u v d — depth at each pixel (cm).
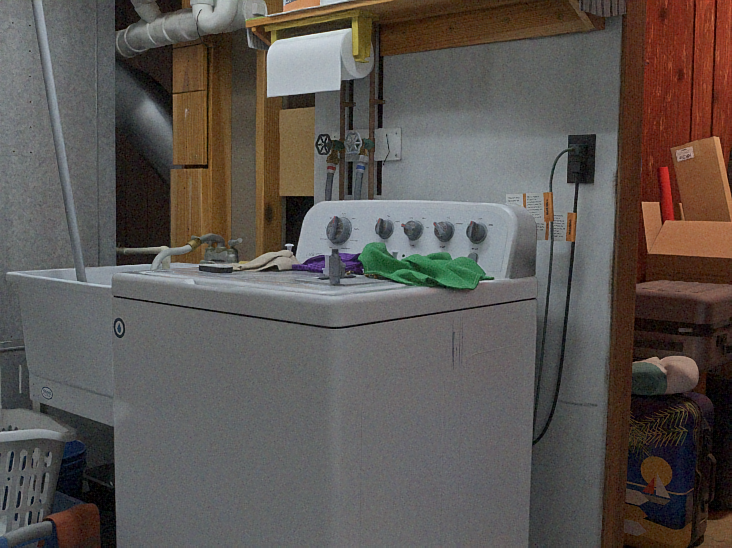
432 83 227.9
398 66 235.0
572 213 201.1
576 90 201.1
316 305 147.2
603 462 202.4
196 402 170.5
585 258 202.3
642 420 248.5
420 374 164.0
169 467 177.9
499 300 183.9
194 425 171.4
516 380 191.9
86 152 304.3
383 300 154.0
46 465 243.3
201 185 288.6
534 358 197.4
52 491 218.5
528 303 193.5
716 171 331.9
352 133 232.7
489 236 193.0
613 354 199.6
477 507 183.2
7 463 238.0
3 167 281.3
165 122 322.0
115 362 188.5
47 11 288.8
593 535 205.1
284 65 231.8
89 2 300.6
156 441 180.3
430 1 207.8
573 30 198.5
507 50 212.5
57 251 298.5
